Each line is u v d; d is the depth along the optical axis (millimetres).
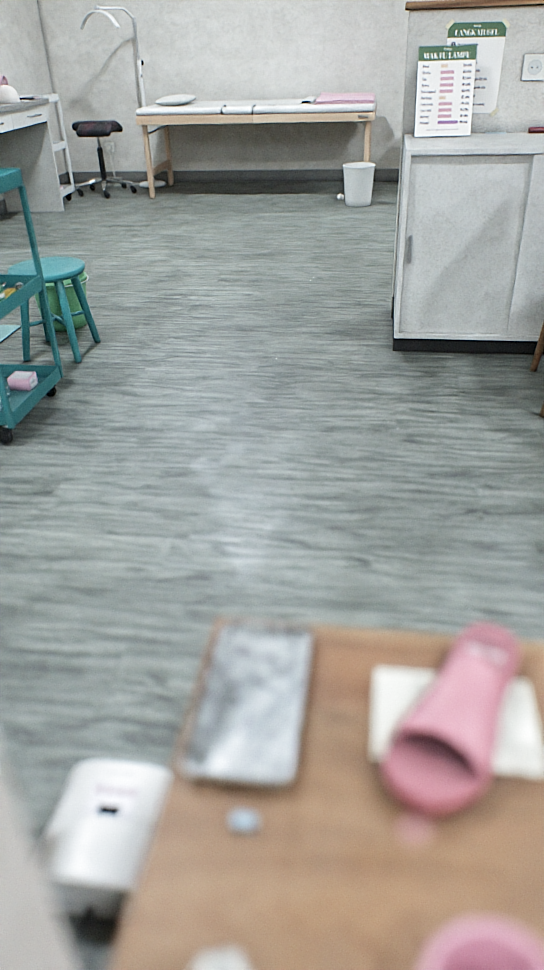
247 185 6267
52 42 6041
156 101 5619
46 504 2022
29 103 4852
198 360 2893
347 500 1993
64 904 1051
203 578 1724
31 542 1870
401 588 1671
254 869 664
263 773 746
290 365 2821
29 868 485
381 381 2665
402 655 886
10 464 2221
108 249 4484
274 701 826
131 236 4764
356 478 2090
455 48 2599
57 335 3191
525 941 503
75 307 3195
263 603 1642
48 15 5937
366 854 673
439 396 2541
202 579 1721
